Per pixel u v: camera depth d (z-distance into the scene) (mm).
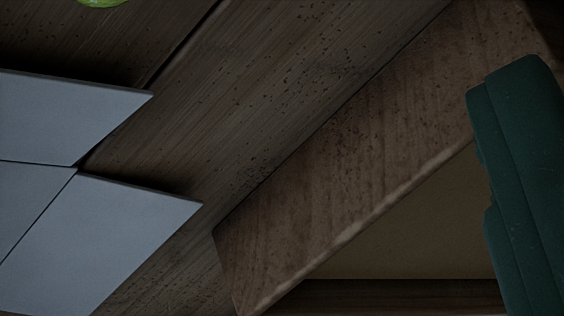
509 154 114
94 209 429
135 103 361
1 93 333
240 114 410
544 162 110
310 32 376
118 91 350
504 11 364
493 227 109
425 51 393
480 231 507
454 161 427
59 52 340
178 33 352
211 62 373
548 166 109
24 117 352
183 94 385
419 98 393
